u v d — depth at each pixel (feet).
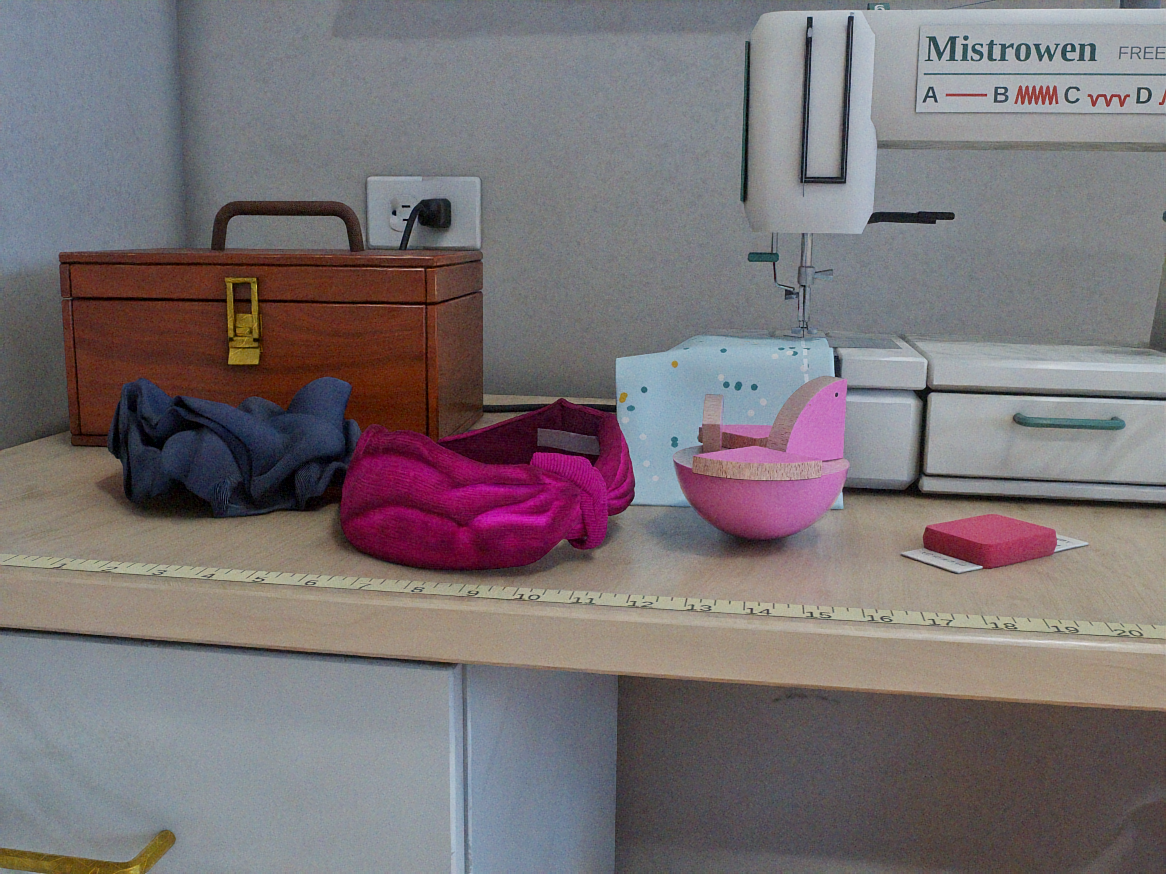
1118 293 3.291
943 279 3.364
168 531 1.915
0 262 2.810
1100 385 2.114
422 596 1.596
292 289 2.524
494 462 2.129
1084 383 2.118
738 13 3.324
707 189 3.428
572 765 2.724
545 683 2.320
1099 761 3.543
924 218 2.447
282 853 1.731
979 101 2.193
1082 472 2.142
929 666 1.478
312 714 1.680
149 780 1.747
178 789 1.741
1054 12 2.161
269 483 2.033
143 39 3.409
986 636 1.466
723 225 3.439
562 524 1.688
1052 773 3.574
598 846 3.276
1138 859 3.578
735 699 3.700
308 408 2.247
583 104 3.442
